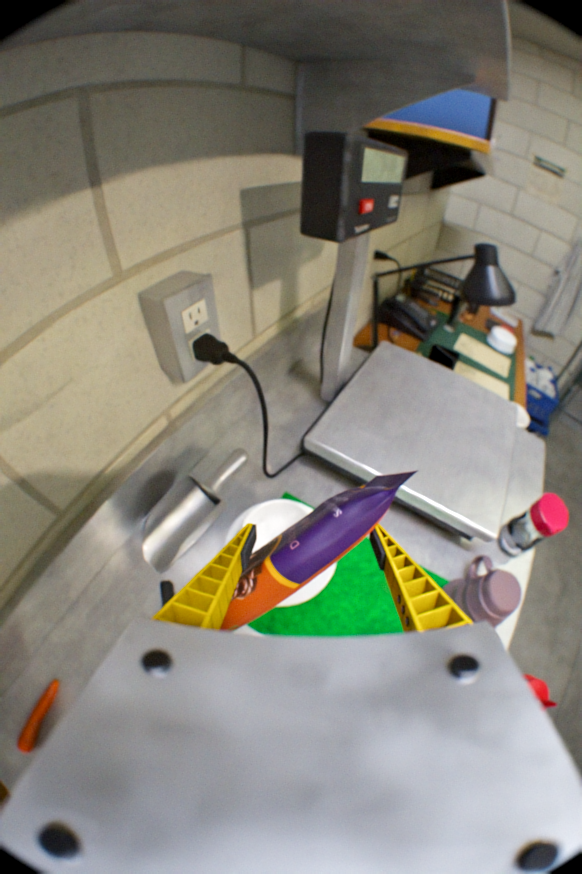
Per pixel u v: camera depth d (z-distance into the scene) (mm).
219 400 470
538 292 1396
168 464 429
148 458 384
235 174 275
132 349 306
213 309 321
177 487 425
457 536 425
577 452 1651
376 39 98
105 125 124
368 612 359
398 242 919
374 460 414
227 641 53
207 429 478
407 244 1027
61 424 263
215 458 504
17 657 245
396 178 276
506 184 1040
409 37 80
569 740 558
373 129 350
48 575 283
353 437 437
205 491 437
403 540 424
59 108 80
